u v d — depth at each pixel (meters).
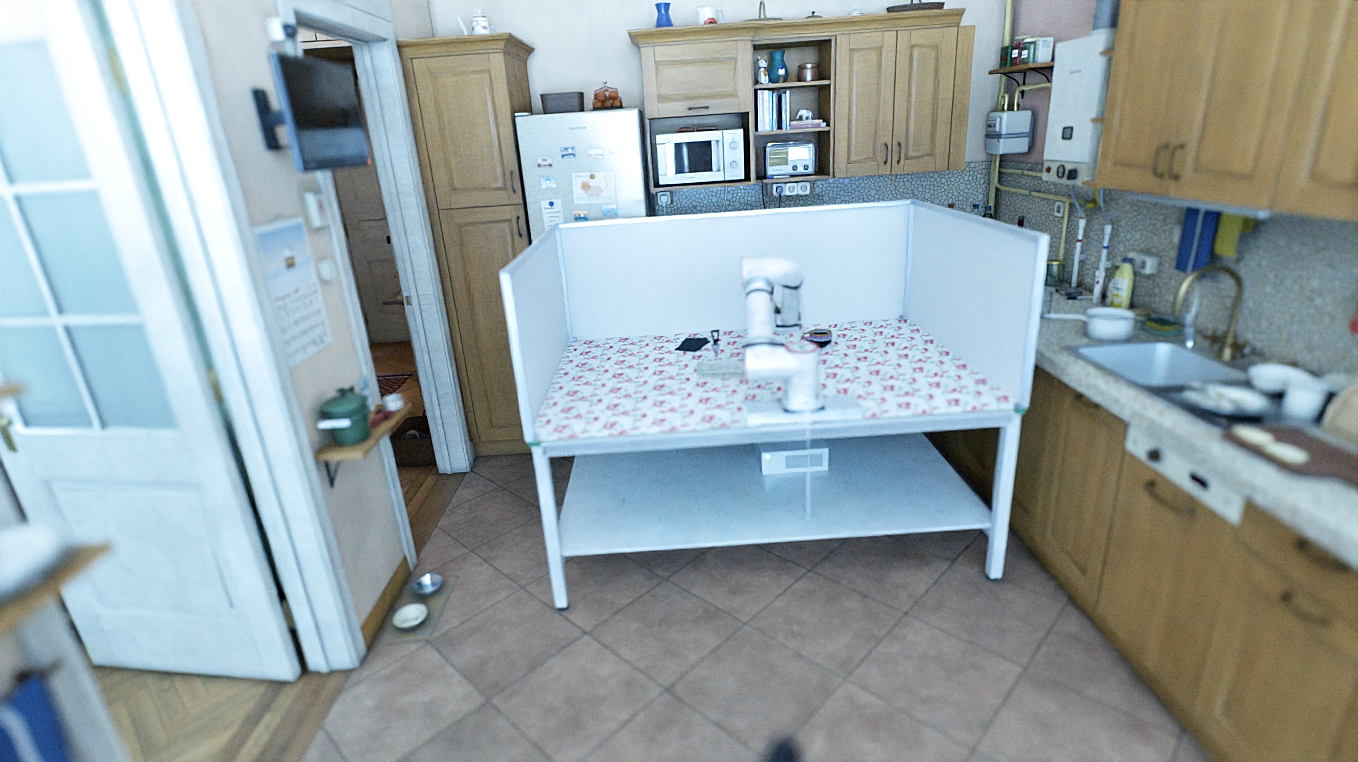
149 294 1.939
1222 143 1.986
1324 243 2.050
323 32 2.706
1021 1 3.686
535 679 2.350
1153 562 2.031
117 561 2.347
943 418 2.386
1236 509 1.708
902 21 3.448
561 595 2.652
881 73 3.547
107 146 1.799
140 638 2.456
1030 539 2.851
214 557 2.269
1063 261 3.308
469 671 2.405
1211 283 2.490
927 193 4.087
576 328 3.548
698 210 4.107
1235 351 2.216
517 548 3.109
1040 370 2.592
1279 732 1.622
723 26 3.376
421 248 3.433
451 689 2.332
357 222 6.125
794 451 3.093
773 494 2.955
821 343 3.154
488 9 3.738
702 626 2.545
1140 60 2.303
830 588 2.704
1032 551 2.835
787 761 0.954
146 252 1.892
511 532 3.239
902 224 3.403
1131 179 2.384
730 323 3.557
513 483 3.699
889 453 3.242
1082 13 3.163
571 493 3.077
